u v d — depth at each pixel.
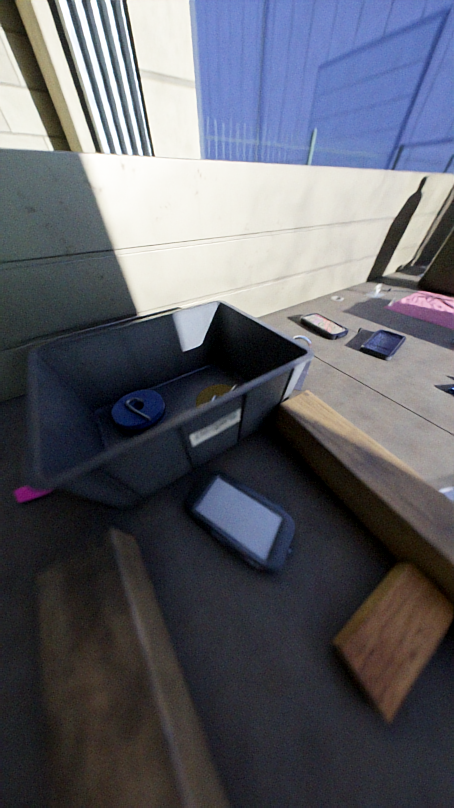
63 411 0.311
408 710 0.195
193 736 0.169
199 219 0.497
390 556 0.277
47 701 0.155
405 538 0.247
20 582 0.262
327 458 0.313
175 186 0.435
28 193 0.337
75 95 0.774
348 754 0.180
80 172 0.354
